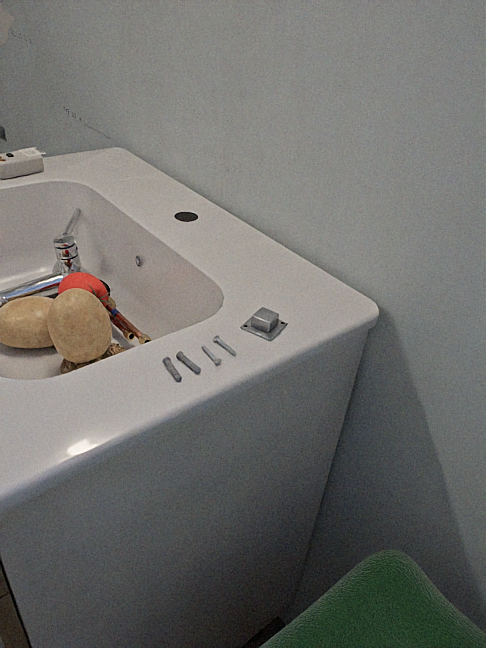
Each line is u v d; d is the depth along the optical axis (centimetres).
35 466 39.4
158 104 86.4
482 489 60.1
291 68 62.2
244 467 62.3
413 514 70.4
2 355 68.8
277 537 80.8
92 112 105.7
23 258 84.5
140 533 55.0
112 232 79.8
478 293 52.8
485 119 46.9
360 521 79.9
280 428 63.0
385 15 51.0
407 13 49.3
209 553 68.2
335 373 64.9
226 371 49.9
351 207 61.9
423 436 64.5
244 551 75.3
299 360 54.3
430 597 58.9
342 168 61.1
